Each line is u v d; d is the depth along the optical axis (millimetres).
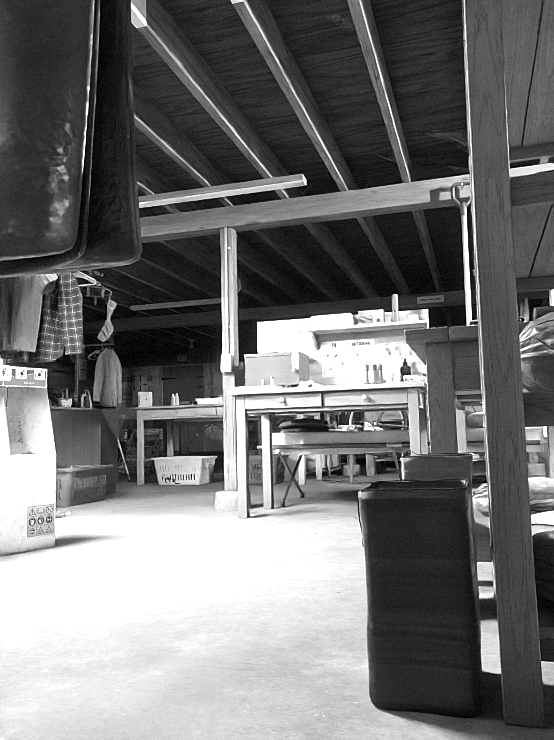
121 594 2100
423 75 3346
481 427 4327
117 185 1691
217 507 4402
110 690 1306
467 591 1157
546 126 1880
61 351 4822
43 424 3199
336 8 2809
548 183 1208
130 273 6487
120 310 8657
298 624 1718
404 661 1184
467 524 1175
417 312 4290
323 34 2985
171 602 1981
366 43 2740
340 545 2908
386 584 1193
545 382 1247
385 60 3202
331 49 3101
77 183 1516
